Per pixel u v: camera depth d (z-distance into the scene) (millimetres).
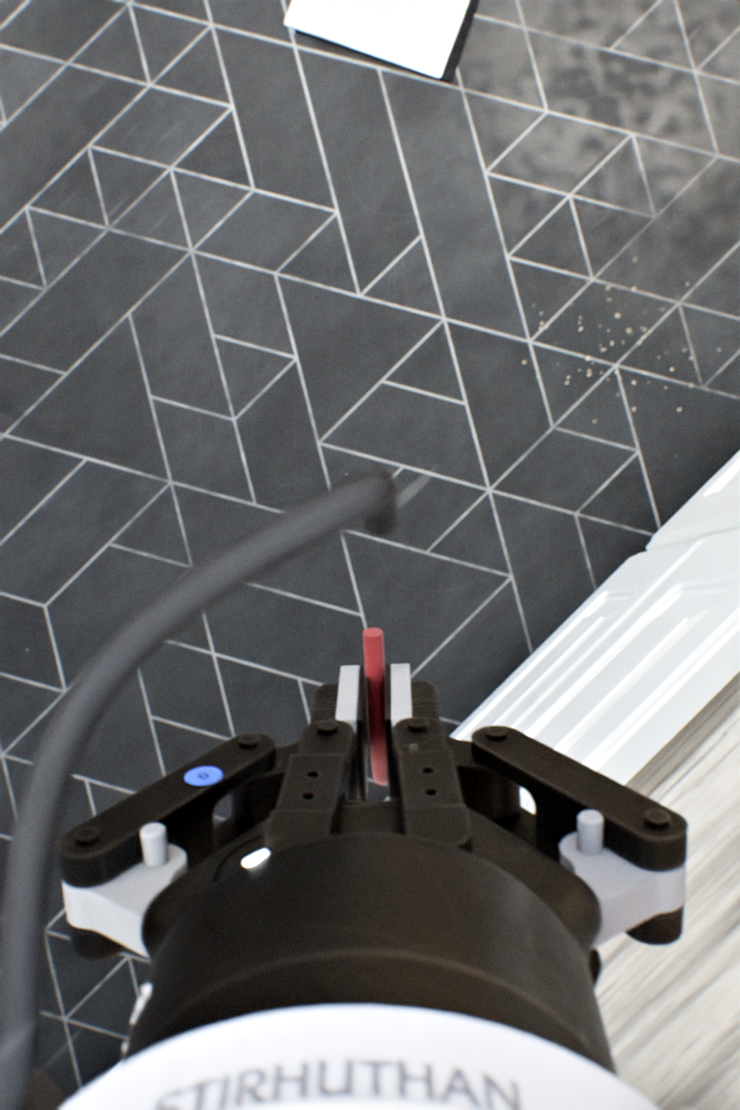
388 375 1305
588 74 1313
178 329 1315
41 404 1316
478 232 1309
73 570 1306
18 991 118
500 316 1304
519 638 1286
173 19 1332
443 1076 107
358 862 158
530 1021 136
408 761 230
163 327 1316
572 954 164
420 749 245
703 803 379
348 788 240
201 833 233
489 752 243
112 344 1317
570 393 1297
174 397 1311
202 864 207
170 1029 139
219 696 1294
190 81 1328
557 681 909
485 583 1290
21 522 1310
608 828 215
